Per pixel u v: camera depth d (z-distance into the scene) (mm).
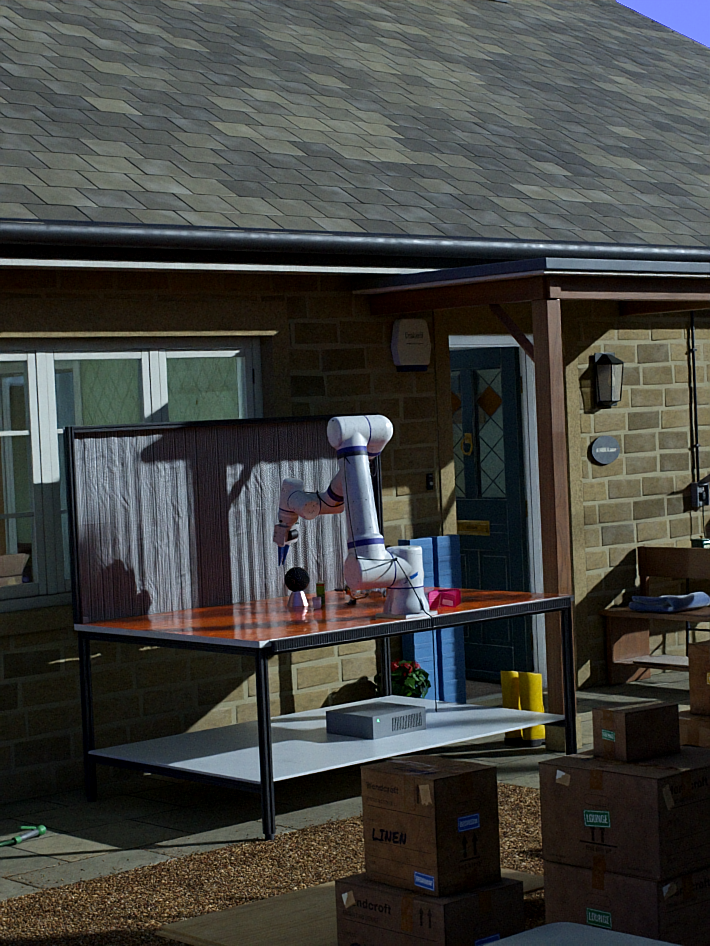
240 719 9580
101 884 7078
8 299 8683
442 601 8601
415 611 8241
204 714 9428
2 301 8651
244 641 7703
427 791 5340
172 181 9334
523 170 11715
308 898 6359
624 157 12910
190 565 9053
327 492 8743
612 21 17891
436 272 9607
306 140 10776
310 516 8697
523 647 11472
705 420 12138
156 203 8958
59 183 8780
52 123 9576
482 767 5464
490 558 11654
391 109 12067
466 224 10266
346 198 10002
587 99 14266
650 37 17744
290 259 9301
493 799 5461
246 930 5998
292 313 9819
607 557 11493
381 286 9909
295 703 9823
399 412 10333
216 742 8659
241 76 11630
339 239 9388
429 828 5341
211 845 7631
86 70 10663
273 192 9693
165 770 8161
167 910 6658
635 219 11487
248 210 9295
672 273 9746
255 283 9658
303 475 9527
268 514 9371
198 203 9151
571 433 11264
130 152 9545
